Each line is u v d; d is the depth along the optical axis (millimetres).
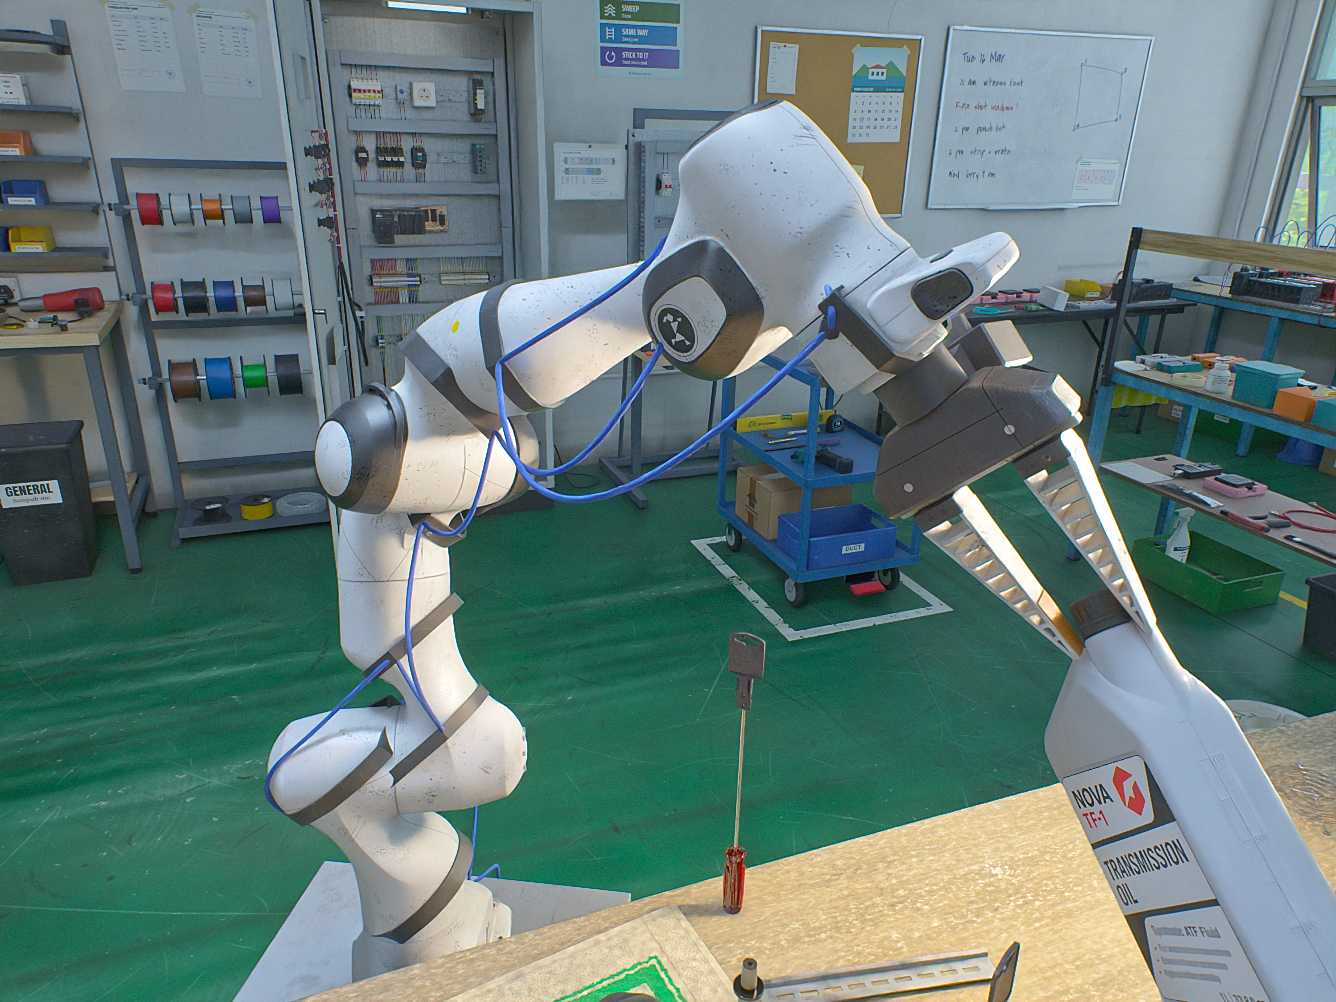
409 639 858
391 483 847
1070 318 4998
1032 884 1111
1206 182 5663
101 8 3480
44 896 2115
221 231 3852
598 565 3712
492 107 3989
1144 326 5643
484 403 809
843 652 3143
